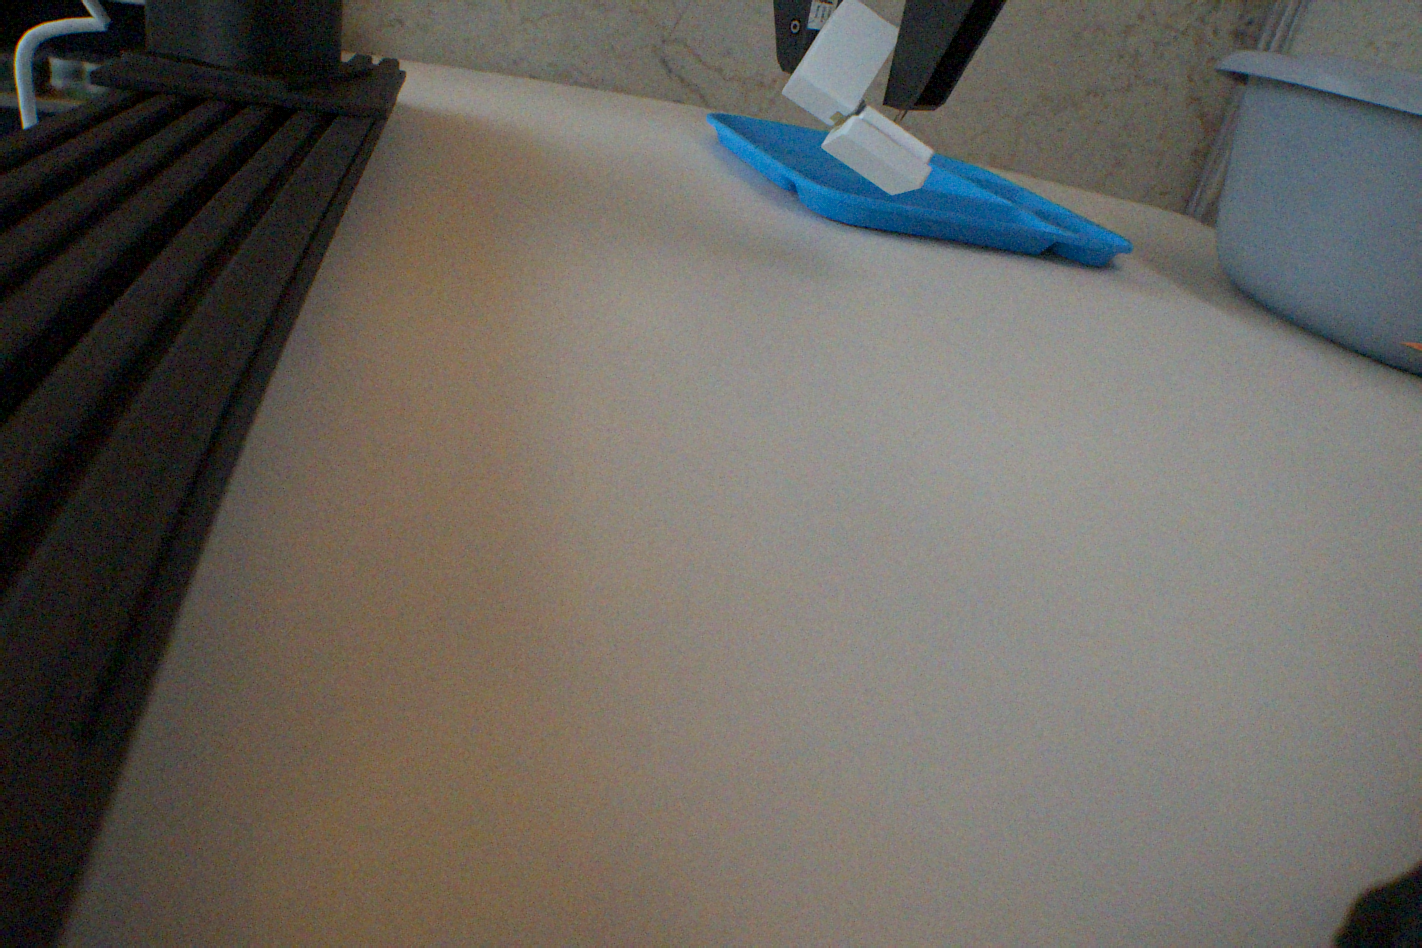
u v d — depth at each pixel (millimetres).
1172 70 957
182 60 378
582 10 784
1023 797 154
